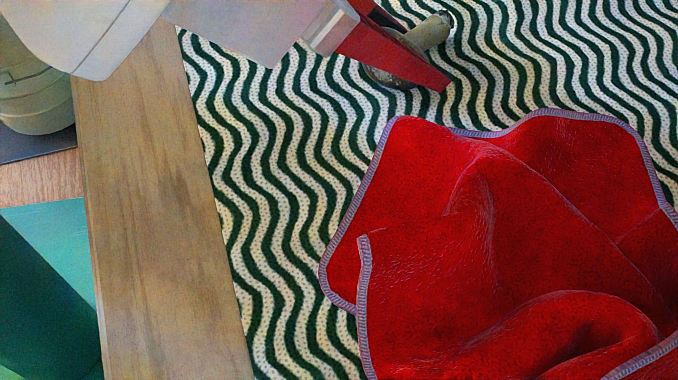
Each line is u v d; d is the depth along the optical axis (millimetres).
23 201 1171
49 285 835
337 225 313
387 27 333
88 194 323
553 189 286
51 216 1142
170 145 336
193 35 372
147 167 330
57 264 1098
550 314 258
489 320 288
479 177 285
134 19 152
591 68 361
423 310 282
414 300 280
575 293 257
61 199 1173
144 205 319
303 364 281
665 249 282
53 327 862
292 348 284
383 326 279
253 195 321
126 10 149
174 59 364
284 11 228
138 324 290
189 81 356
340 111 346
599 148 332
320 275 298
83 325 945
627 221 312
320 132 339
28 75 1075
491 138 335
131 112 347
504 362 255
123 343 286
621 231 309
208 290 298
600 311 251
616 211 314
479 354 260
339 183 325
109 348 285
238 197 321
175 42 370
